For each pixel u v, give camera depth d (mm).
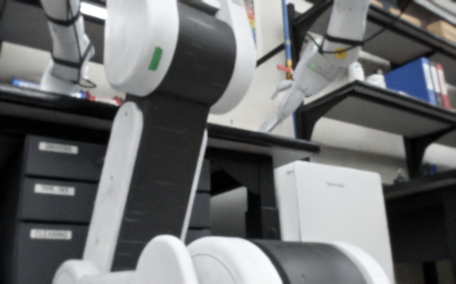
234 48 689
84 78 1250
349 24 964
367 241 1588
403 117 2452
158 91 657
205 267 403
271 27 2588
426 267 2575
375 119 2465
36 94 804
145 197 667
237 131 1046
